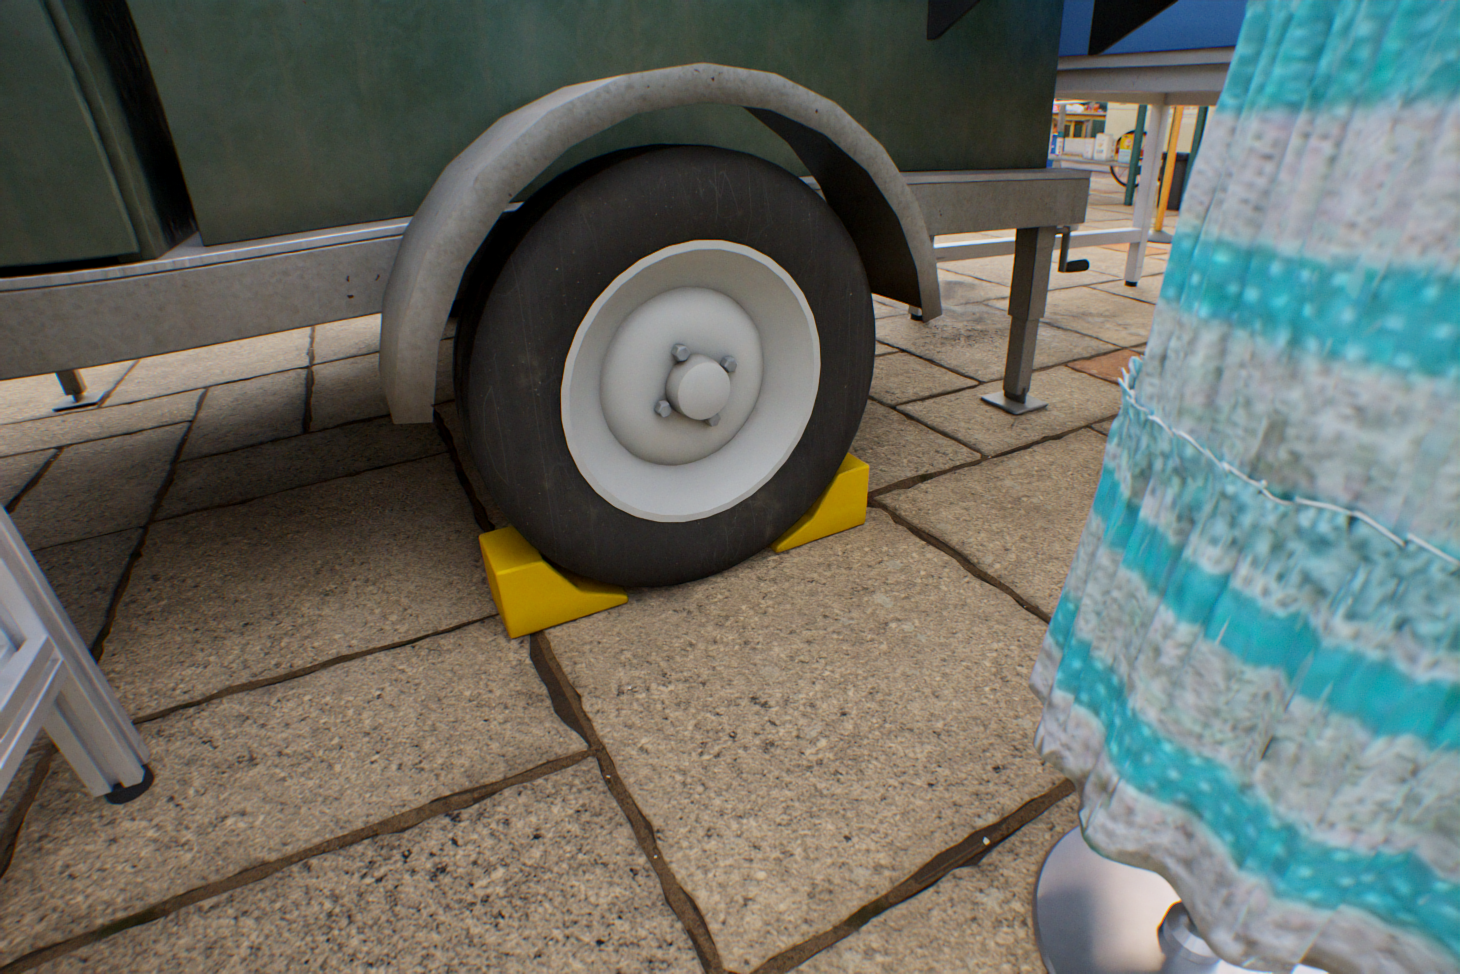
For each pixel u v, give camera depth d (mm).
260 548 1139
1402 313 246
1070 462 1345
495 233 884
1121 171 8799
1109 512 427
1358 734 282
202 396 1867
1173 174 4938
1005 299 2486
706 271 880
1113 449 426
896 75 1153
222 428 1631
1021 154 1353
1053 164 7466
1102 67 1450
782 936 573
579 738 780
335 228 847
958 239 3637
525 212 784
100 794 666
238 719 793
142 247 715
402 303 703
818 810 689
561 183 782
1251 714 328
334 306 823
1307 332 272
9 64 603
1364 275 253
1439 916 290
